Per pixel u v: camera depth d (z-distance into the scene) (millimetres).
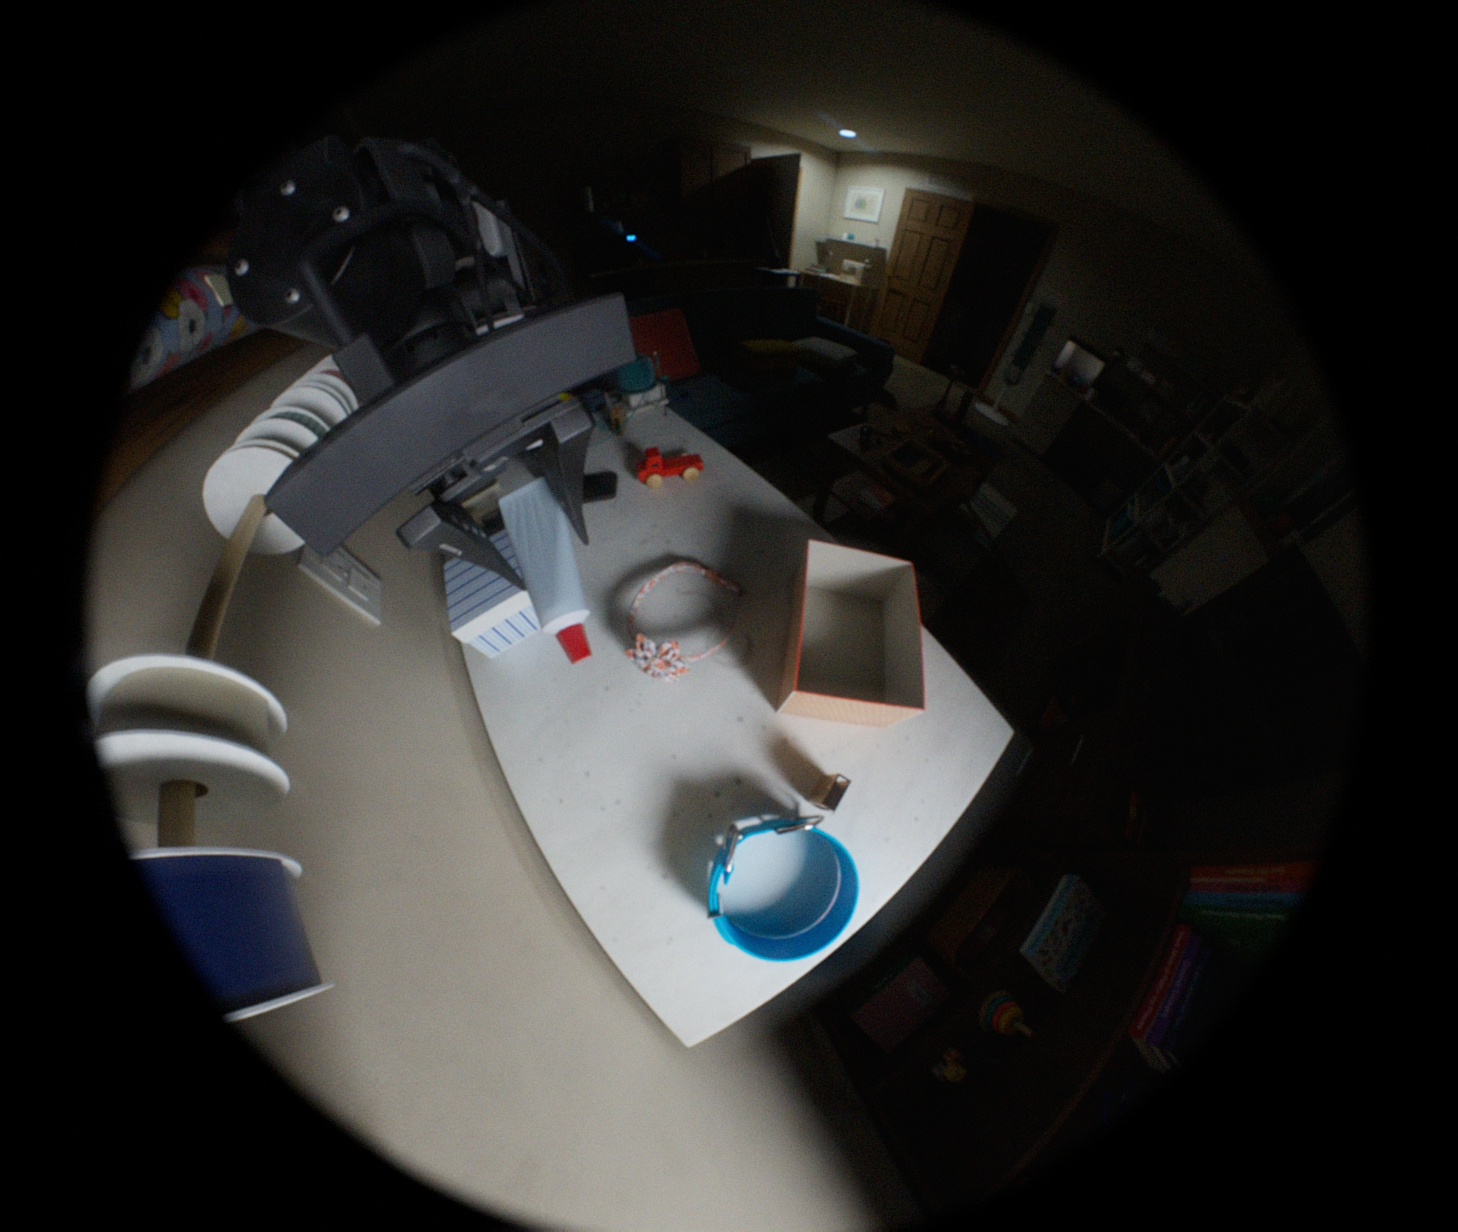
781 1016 438
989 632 1325
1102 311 1277
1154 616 762
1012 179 1027
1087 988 264
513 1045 92
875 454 1221
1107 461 1987
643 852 308
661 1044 184
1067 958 337
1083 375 1753
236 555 61
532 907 227
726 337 1643
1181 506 1131
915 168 1503
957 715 393
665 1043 189
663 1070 152
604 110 899
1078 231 976
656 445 653
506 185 1098
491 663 407
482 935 152
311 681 137
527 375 76
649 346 1325
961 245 1829
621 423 654
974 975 538
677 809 335
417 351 89
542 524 220
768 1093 190
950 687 413
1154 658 666
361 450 53
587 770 350
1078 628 1179
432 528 107
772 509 563
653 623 449
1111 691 819
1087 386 1778
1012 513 1787
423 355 91
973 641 1299
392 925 96
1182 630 644
